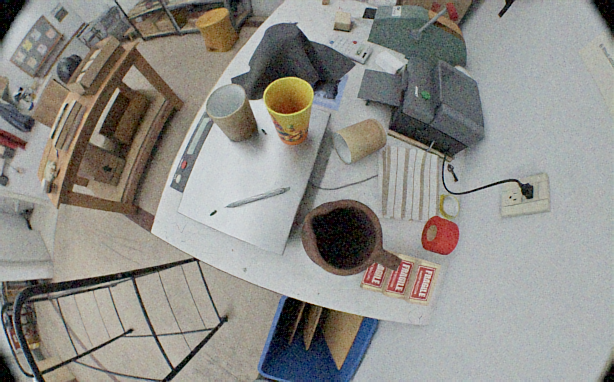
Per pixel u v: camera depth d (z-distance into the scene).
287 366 0.657
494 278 0.256
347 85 0.493
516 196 0.240
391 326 0.553
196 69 1.545
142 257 1.243
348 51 0.496
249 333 1.184
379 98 0.430
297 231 0.427
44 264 0.946
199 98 1.480
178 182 0.401
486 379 0.151
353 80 0.497
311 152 0.396
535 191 0.194
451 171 0.454
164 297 1.198
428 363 0.311
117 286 1.179
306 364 0.704
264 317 1.210
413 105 0.354
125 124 1.077
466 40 0.455
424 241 0.407
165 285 1.216
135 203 1.315
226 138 0.398
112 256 1.225
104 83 0.631
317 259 0.247
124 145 1.193
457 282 0.360
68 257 1.170
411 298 0.341
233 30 1.473
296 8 0.564
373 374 0.489
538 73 0.171
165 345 1.118
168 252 1.262
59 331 0.907
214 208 0.374
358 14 0.566
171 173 0.443
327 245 0.414
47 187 0.438
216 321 1.189
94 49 0.551
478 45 0.385
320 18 0.552
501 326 0.189
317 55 0.408
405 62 0.521
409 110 0.366
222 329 1.180
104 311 1.114
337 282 0.410
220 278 1.247
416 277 0.349
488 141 0.364
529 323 0.136
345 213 0.393
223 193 0.379
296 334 0.958
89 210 1.283
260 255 0.417
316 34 0.531
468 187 0.425
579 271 0.080
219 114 0.357
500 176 0.310
